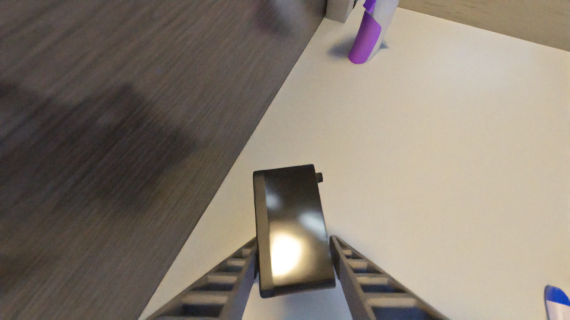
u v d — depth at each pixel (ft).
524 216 0.696
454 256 0.655
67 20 0.227
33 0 0.200
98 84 0.279
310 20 0.928
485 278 0.631
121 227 0.415
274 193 0.457
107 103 0.298
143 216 0.460
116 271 0.452
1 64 0.199
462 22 3.949
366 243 0.676
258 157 0.801
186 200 0.594
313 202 0.448
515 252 0.655
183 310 0.276
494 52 0.976
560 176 0.744
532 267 0.639
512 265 0.642
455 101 0.877
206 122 0.531
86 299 0.408
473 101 0.874
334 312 0.607
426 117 0.850
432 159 0.780
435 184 0.744
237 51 0.529
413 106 0.872
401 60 0.971
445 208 0.712
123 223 0.416
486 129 0.823
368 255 0.662
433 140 0.810
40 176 0.261
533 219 0.691
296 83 0.934
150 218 0.484
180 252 0.679
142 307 0.611
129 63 0.304
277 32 0.687
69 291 0.366
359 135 0.826
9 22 0.193
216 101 0.534
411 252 0.663
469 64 0.952
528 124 0.827
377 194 0.736
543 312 0.595
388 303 0.268
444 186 0.741
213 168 0.663
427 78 0.927
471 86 0.904
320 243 0.416
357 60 0.949
